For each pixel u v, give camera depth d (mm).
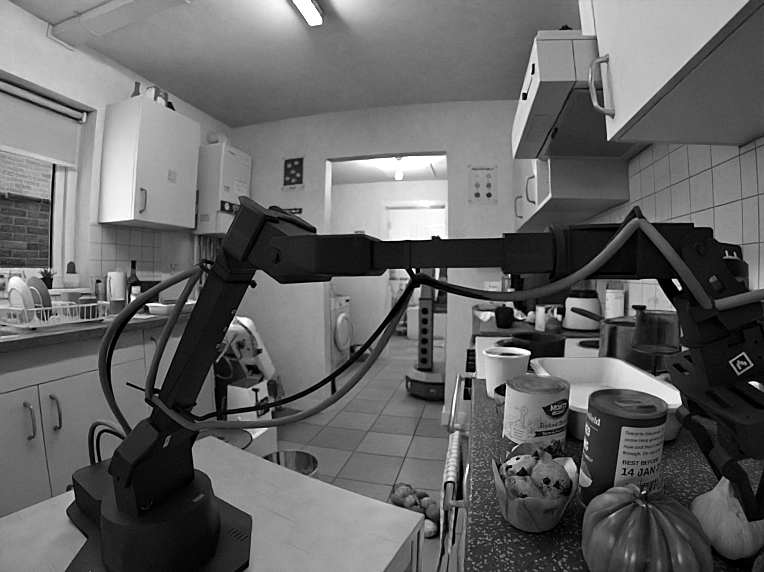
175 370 319
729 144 626
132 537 297
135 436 316
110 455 1322
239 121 2857
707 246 207
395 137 2675
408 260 262
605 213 1478
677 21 395
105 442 1305
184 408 328
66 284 1652
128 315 300
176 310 299
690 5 363
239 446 1624
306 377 2877
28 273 1554
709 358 219
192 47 1766
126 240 1998
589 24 939
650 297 1065
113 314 1693
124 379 1424
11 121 1396
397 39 1805
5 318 1231
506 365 611
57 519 381
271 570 348
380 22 1656
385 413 2863
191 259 2600
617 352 794
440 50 1901
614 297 1243
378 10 1562
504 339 1243
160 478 345
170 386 321
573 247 242
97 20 1381
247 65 2009
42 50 1407
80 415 1207
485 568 237
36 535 348
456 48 1873
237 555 356
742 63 368
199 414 1901
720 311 205
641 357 751
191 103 2446
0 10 1213
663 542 182
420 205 4660
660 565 174
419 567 453
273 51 1882
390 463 2041
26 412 1012
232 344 1895
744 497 195
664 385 480
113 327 293
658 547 180
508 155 2497
